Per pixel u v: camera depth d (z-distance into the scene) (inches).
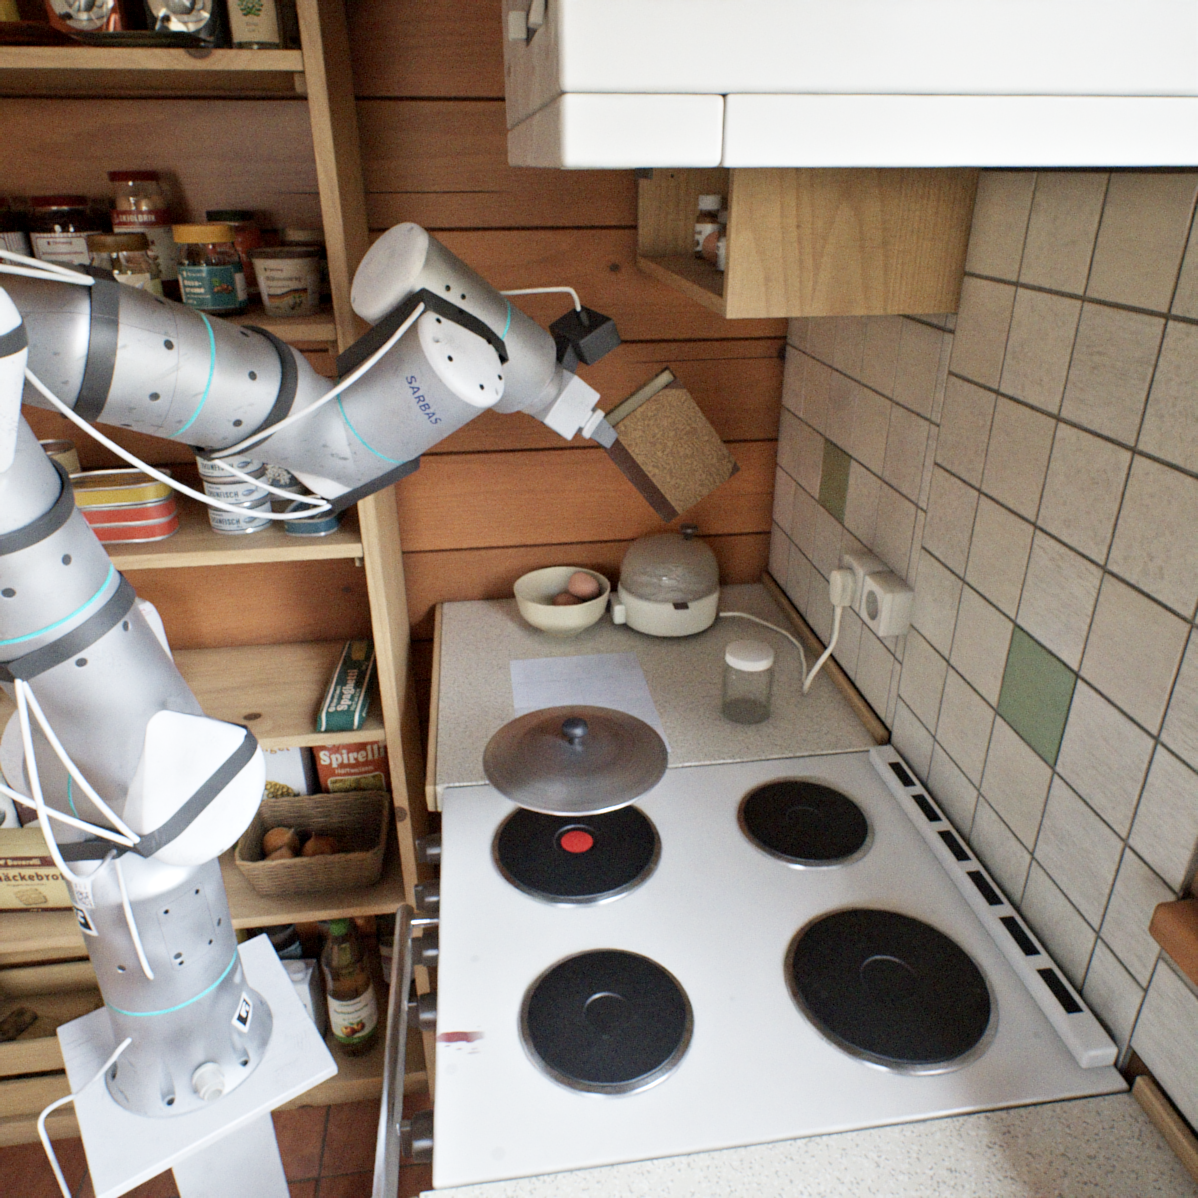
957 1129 29.00
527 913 37.43
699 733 49.25
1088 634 31.67
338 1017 65.52
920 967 34.46
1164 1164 27.97
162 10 44.57
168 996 33.31
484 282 34.37
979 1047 31.49
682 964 35.02
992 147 17.16
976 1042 31.56
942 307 38.53
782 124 16.48
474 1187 27.39
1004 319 35.28
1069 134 17.25
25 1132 64.79
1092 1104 29.76
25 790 30.45
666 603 57.54
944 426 40.27
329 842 61.39
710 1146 28.57
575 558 64.32
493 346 33.38
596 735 39.30
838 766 46.51
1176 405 26.89
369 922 75.44
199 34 45.23
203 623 62.47
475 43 50.49
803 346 56.73
